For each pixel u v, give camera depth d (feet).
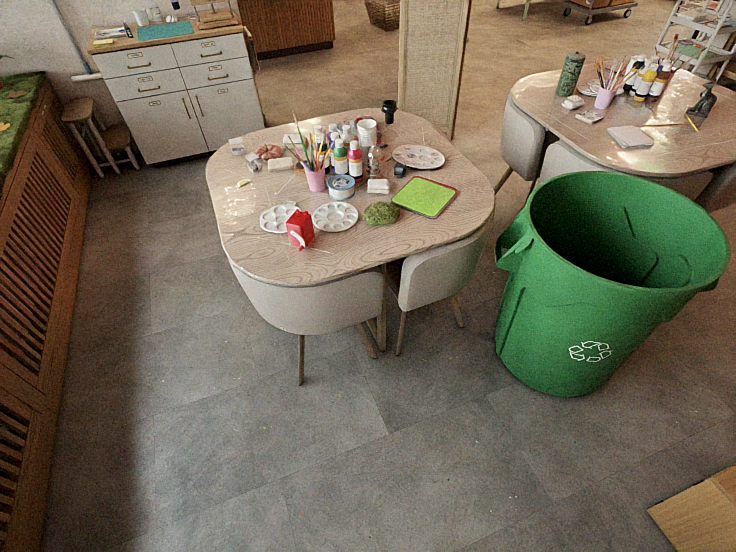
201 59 8.791
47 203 7.492
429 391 5.943
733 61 11.801
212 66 8.954
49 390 5.824
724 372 6.015
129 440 5.589
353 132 5.839
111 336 6.776
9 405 4.960
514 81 13.074
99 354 6.544
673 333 6.494
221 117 9.773
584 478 5.097
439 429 5.562
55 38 8.766
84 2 8.539
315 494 5.061
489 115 11.588
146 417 5.804
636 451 5.297
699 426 5.493
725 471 3.882
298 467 5.282
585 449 5.331
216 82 9.208
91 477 5.279
